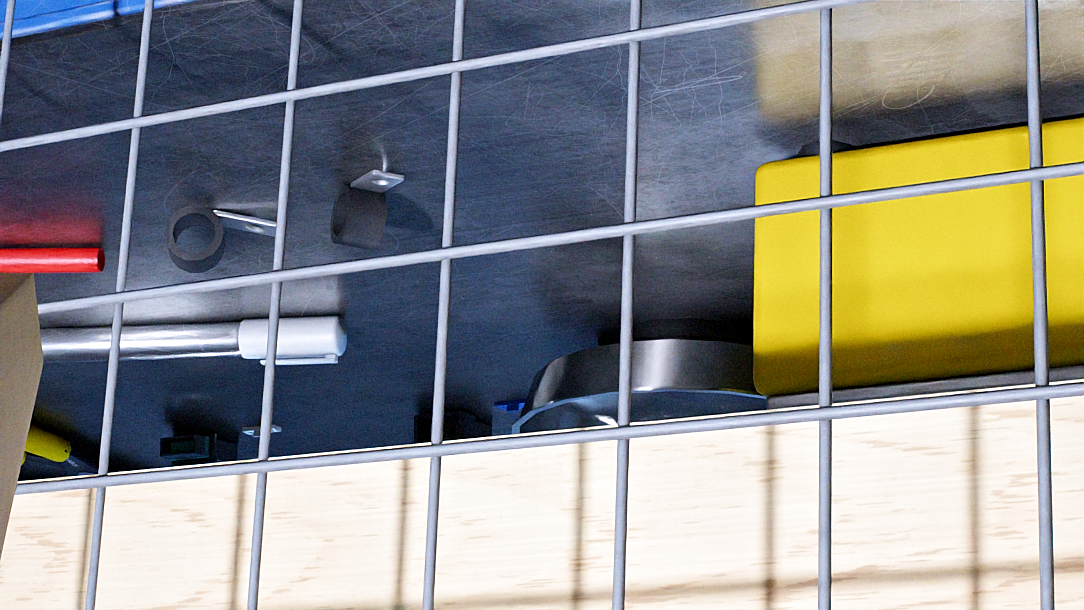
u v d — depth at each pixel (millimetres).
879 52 751
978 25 730
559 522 646
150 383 1128
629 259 588
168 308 1022
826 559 542
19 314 138
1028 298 757
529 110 806
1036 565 583
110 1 761
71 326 1051
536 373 1025
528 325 1023
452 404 1139
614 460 644
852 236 792
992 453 596
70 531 720
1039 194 545
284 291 994
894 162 793
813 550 610
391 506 671
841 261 791
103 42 769
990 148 778
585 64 770
